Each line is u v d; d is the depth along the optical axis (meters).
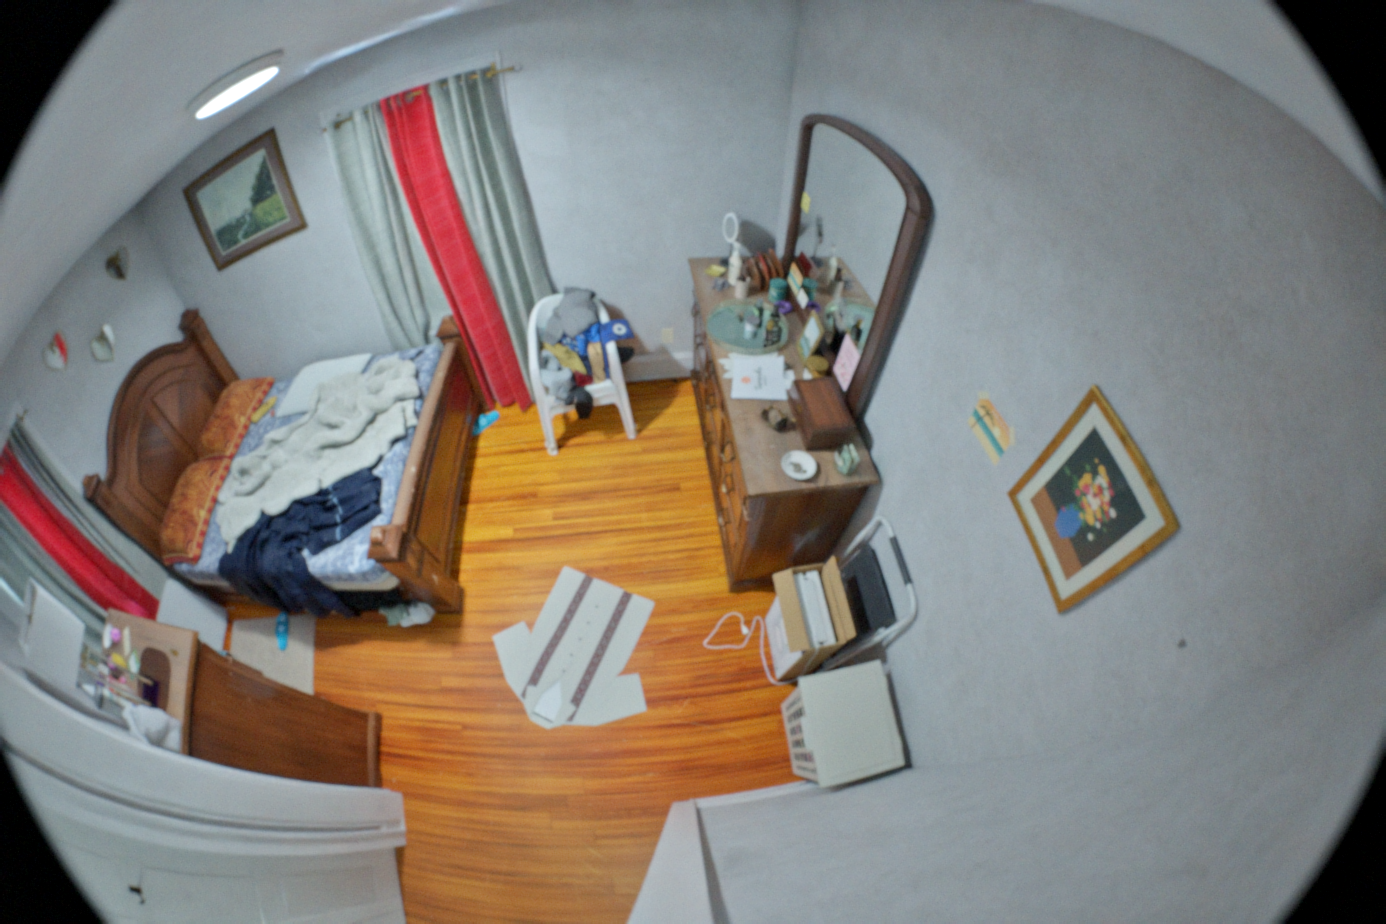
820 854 0.559
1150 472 0.496
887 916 0.262
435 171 1.682
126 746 0.282
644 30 1.370
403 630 2.056
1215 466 0.364
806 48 1.392
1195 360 0.382
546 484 2.627
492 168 1.758
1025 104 0.554
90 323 0.775
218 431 1.889
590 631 2.122
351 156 1.470
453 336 2.413
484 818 1.536
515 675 1.970
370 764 1.529
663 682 1.990
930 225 1.034
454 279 2.120
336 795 1.098
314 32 0.448
